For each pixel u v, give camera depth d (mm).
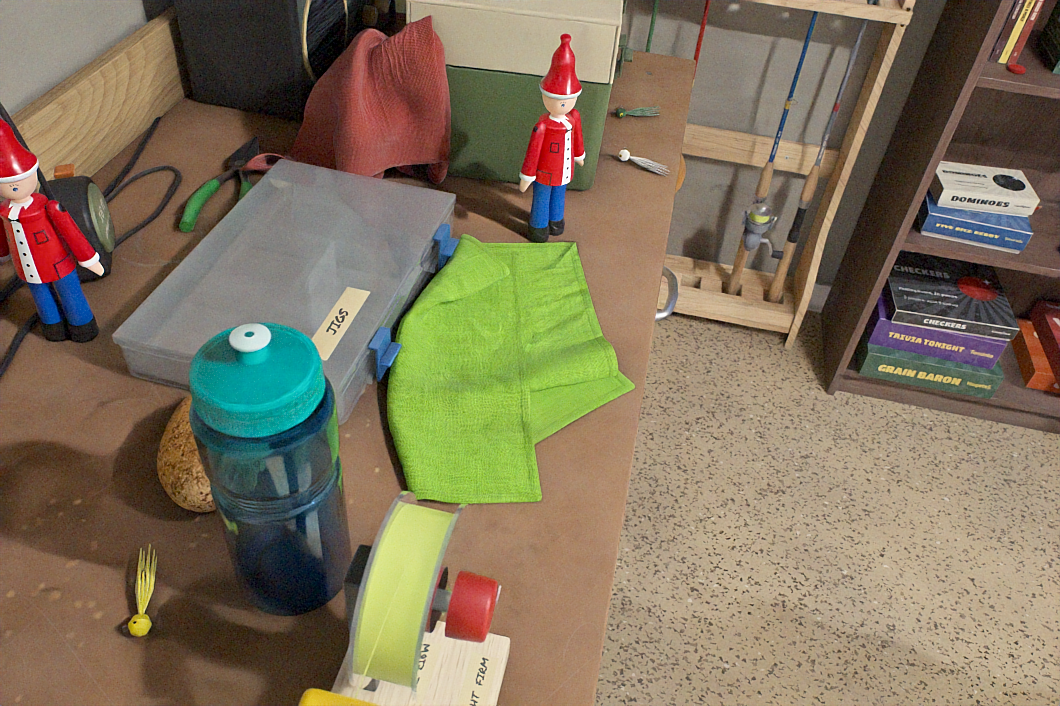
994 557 1695
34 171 582
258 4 881
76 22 840
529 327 730
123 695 475
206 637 504
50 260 618
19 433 606
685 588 1589
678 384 1996
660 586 1588
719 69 1885
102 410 627
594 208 880
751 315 2089
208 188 833
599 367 681
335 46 1010
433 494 585
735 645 1511
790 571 1634
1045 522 1771
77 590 520
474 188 891
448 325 723
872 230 1890
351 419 639
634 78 1119
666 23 1844
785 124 1936
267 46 911
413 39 789
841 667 1495
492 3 779
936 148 1568
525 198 884
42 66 807
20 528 549
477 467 611
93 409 628
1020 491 1829
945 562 1677
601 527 584
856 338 1885
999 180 1732
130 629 493
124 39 886
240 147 916
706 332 2144
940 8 1711
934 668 1507
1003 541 1726
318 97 841
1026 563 1690
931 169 1596
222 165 887
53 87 799
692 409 1938
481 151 877
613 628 1517
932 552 1693
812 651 1513
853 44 1791
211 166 884
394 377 654
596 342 715
